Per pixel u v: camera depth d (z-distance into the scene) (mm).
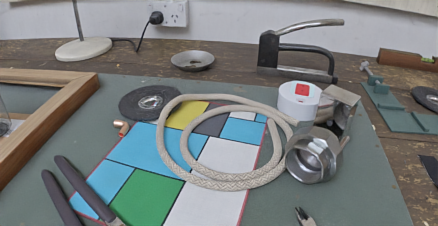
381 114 451
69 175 314
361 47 716
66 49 690
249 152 371
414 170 335
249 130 412
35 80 514
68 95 440
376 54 716
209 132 408
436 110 453
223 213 288
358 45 715
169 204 298
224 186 308
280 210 291
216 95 483
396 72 616
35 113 394
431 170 331
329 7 676
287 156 317
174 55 629
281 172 332
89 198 286
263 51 553
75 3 652
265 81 559
